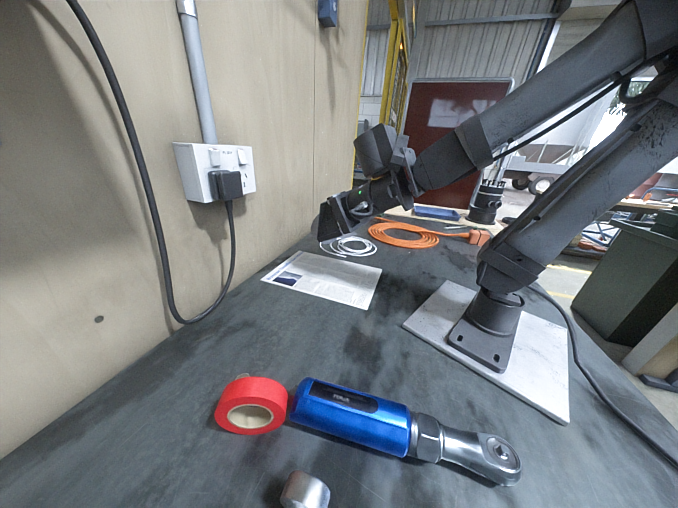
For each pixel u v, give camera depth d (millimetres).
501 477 185
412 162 342
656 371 1323
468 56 3583
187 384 261
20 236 188
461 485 197
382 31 3782
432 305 414
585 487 202
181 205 317
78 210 218
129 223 261
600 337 1672
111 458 197
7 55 166
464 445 197
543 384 281
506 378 285
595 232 3790
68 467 190
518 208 6074
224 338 325
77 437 209
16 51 169
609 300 1674
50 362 221
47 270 207
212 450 207
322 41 603
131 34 230
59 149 199
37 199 193
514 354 322
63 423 218
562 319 419
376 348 327
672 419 1152
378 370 295
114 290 260
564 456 222
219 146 318
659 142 204
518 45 3366
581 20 3057
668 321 1263
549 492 197
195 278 364
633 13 186
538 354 325
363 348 326
